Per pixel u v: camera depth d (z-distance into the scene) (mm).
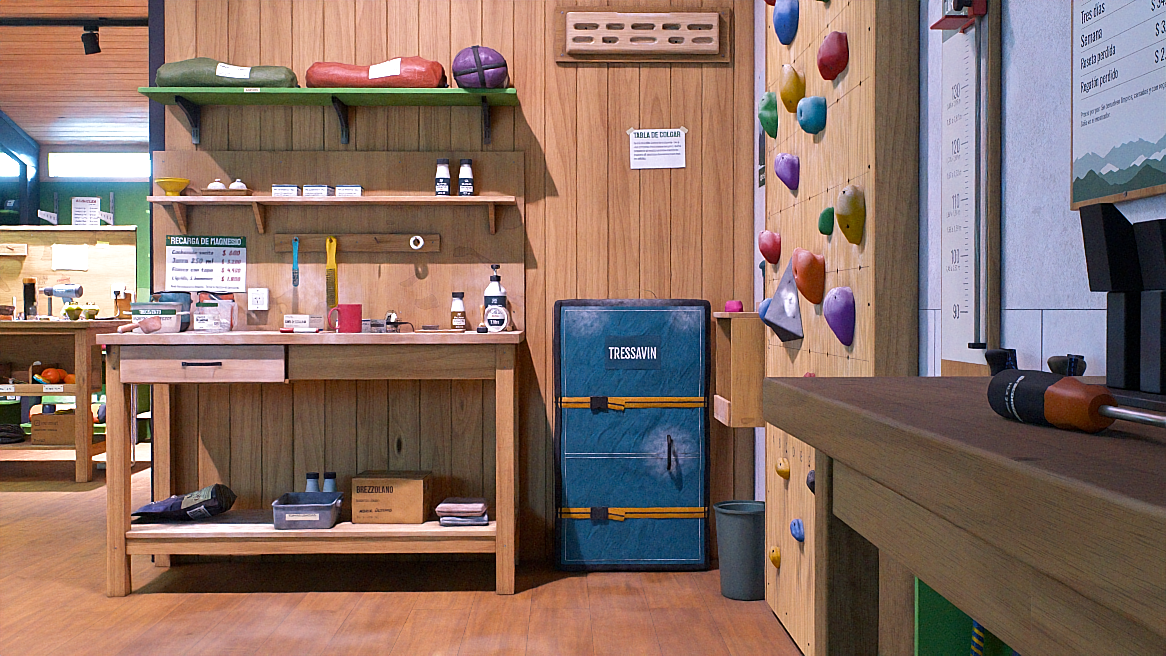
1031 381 589
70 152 8582
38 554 4451
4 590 3880
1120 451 478
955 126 2060
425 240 4282
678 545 4136
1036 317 1764
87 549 4543
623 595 3803
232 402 4306
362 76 4070
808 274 2800
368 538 3813
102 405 8275
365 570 4172
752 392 3623
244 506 4311
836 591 941
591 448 4123
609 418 4126
